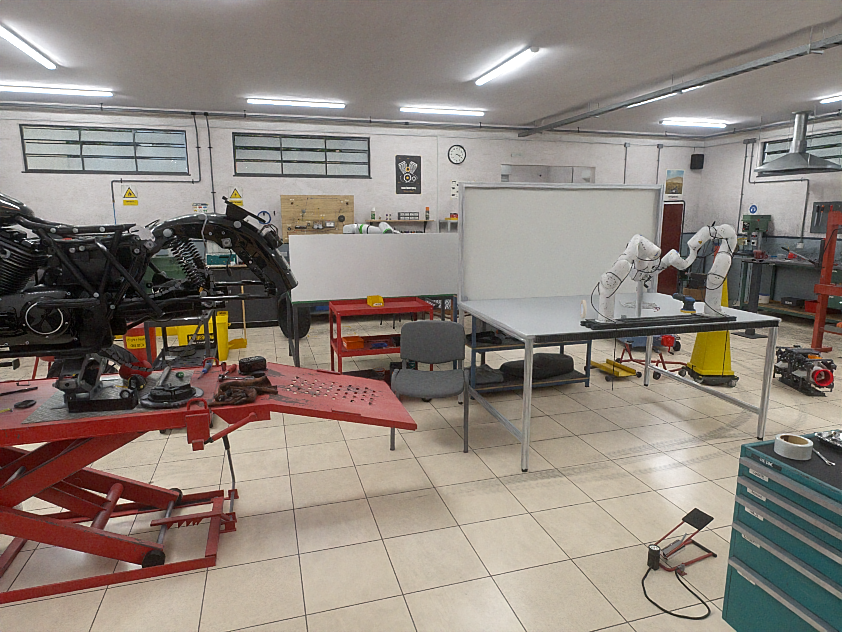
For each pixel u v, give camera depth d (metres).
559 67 5.163
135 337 5.585
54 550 2.563
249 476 3.281
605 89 6.087
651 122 8.314
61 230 2.197
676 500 2.997
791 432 3.921
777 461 1.702
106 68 5.165
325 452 3.609
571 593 2.266
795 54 4.209
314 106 7.017
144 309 2.231
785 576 1.690
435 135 8.339
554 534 2.682
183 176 7.438
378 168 8.194
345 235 4.745
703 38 4.313
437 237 4.999
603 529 2.724
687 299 3.834
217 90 6.096
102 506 2.557
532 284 4.534
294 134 7.797
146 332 3.727
